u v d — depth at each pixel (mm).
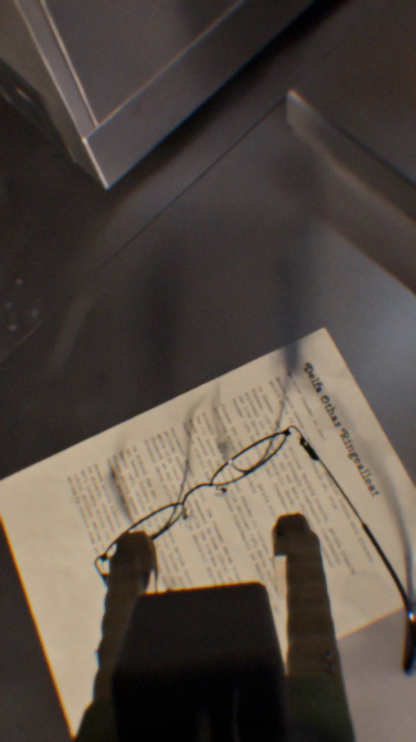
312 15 473
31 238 444
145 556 274
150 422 396
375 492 370
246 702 111
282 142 445
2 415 409
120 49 349
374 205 423
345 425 383
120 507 383
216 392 397
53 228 444
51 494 390
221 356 404
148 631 124
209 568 368
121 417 400
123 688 110
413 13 406
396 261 410
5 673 364
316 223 424
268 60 466
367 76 396
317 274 413
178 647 117
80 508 386
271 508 374
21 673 363
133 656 115
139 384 405
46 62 319
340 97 394
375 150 381
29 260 439
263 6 417
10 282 436
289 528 280
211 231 431
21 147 467
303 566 245
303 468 378
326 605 213
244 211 432
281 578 258
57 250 439
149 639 121
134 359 410
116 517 382
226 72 438
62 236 442
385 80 394
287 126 448
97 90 358
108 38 337
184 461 387
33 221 448
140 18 344
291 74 460
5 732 355
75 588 372
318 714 126
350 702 341
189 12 369
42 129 431
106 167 413
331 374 393
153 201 442
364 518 366
